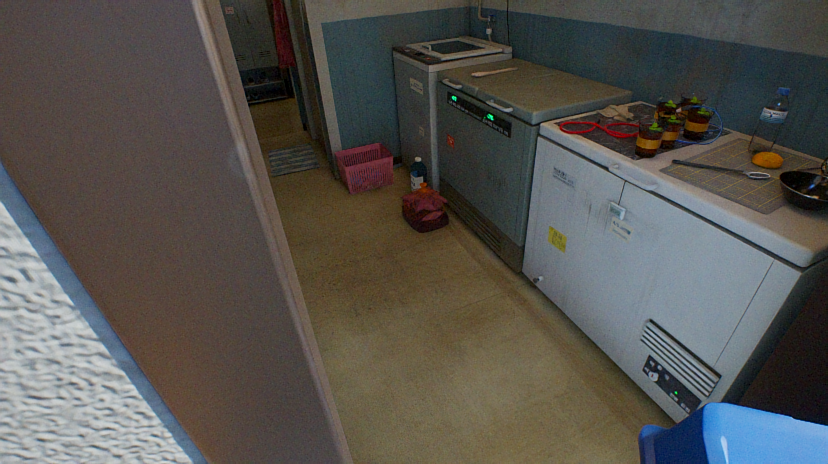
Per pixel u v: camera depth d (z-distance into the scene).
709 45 1.473
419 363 1.680
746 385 1.180
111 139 0.051
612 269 1.425
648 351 1.363
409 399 1.544
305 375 0.087
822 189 0.998
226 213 0.062
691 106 1.301
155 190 0.057
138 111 0.051
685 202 1.094
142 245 0.060
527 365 1.637
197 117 0.054
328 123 2.921
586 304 1.611
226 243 0.065
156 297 0.065
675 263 1.175
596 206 1.417
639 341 1.368
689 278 1.143
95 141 0.051
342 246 2.412
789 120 1.302
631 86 1.837
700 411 0.573
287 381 0.086
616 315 1.466
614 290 1.442
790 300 0.935
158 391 0.075
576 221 1.537
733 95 1.444
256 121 4.530
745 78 1.391
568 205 1.556
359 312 1.948
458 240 2.390
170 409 0.078
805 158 1.198
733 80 1.430
